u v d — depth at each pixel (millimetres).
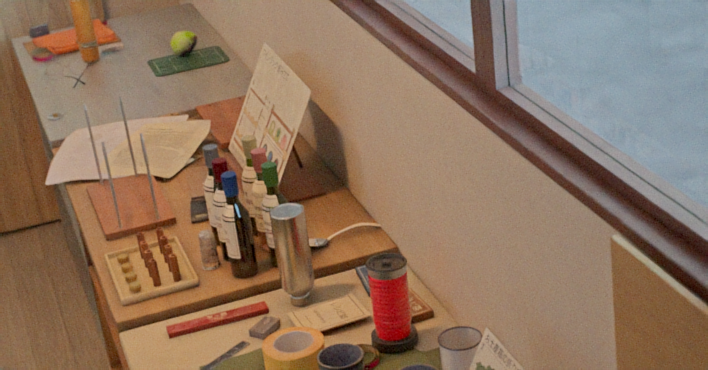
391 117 2849
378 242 3049
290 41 3568
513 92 2293
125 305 2924
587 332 2115
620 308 1865
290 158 3525
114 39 4572
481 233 2478
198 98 3981
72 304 4668
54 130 3880
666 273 1808
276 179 2921
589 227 2009
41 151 5169
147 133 3727
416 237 2885
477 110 2308
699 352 1676
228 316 2841
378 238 3067
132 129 3770
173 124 3748
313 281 2853
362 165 3169
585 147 2053
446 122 2516
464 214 2544
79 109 4013
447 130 2521
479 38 2336
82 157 3621
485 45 2317
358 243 3056
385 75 2817
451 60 2498
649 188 1901
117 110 3969
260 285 2944
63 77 4295
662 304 1740
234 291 2929
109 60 4398
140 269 3060
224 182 2887
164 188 3467
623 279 1833
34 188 5213
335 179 3390
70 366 4296
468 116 2393
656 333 1777
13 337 4511
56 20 5008
